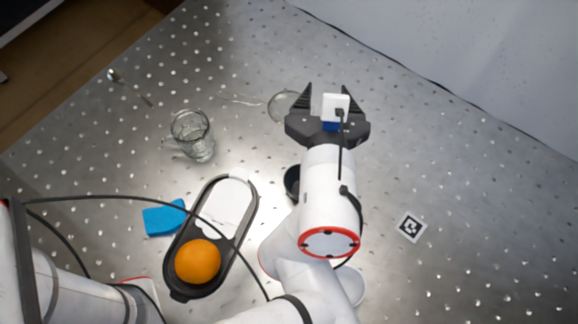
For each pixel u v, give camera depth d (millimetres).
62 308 409
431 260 901
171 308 856
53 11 2341
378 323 844
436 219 943
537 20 801
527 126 1025
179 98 1091
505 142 1033
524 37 846
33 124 2007
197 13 1227
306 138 581
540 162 1008
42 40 2245
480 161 1009
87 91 1106
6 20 1997
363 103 1084
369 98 1092
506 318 849
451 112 1072
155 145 1028
